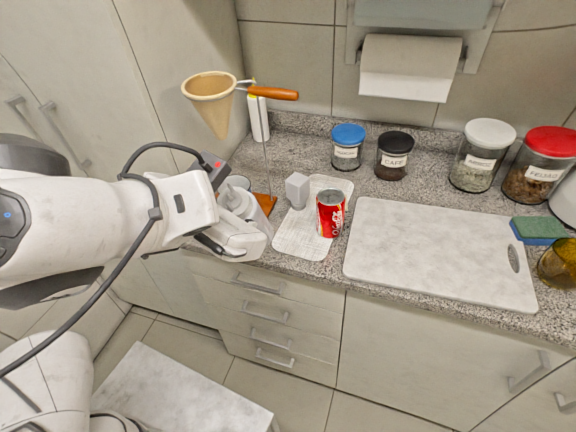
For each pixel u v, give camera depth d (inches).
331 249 32.19
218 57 36.46
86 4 23.30
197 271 38.91
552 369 30.25
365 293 29.84
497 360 32.13
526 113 36.19
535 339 28.12
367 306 32.72
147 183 14.56
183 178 14.96
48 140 35.52
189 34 31.22
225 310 44.26
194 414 29.37
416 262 30.19
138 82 26.56
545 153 30.62
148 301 60.13
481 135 32.48
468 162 34.10
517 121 36.99
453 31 32.85
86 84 28.31
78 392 17.97
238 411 29.34
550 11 30.58
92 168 36.60
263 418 28.88
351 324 36.22
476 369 34.52
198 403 29.94
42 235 10.78
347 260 30.71
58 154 15.40
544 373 28.66
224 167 17.57
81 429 17.35
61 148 35.81
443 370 36.90
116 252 13.29
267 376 58.04
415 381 41.08
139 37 25.81
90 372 19.35
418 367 38.26
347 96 40.94
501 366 32.63
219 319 47.09
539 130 32.47
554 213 33.82
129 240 13.62
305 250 32.16
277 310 39.52
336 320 36.66
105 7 22.96
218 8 34.77
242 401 29.86
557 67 32.91
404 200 36.15
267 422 28.66
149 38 26.76
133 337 64.10
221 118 27.27
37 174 14.31
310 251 32.05
